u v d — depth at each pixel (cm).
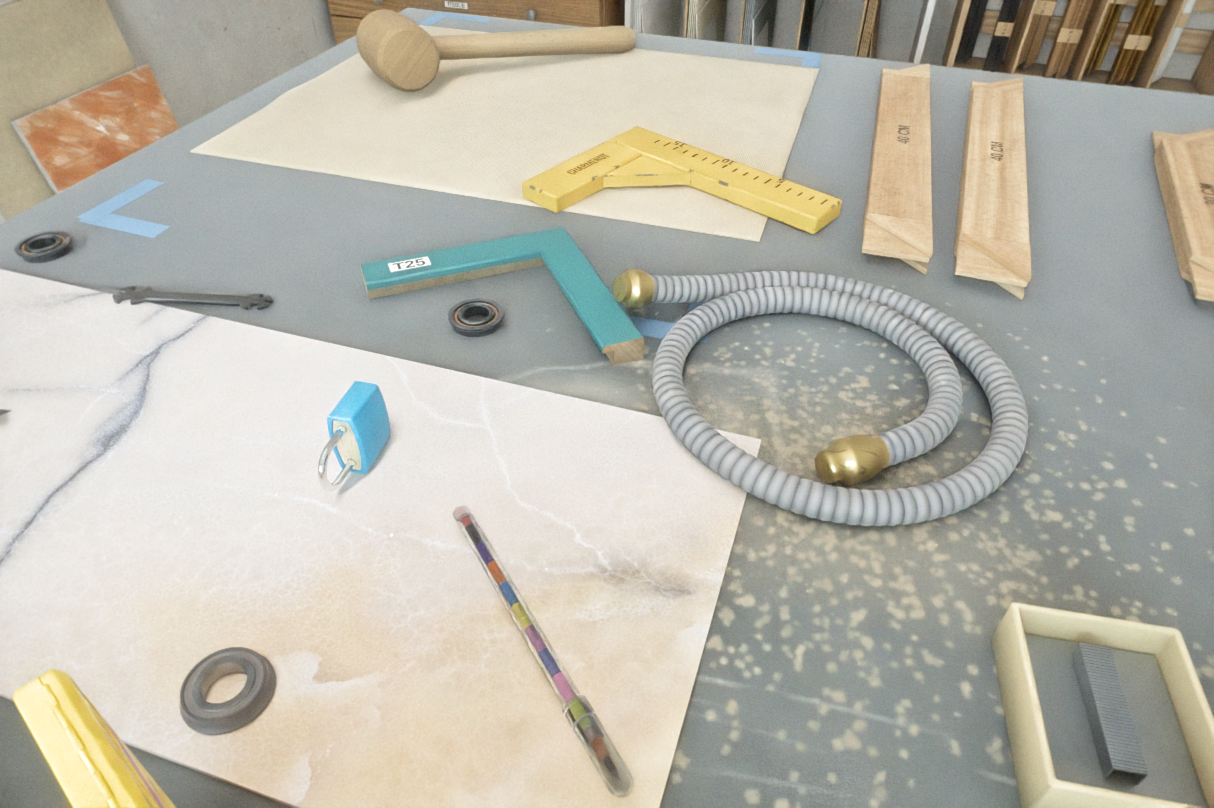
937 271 55.5
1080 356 48.3
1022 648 30.2
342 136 71.5
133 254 56.2
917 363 46.7
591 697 31.0
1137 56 247.0
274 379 45.4
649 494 39.0
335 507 38.2
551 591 34.7
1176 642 30.6
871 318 48.9
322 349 47.5
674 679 31.6
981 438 42.8
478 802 28.0
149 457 40.6
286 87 80.9
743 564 36.3
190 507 38.1
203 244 57.3
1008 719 30.5
